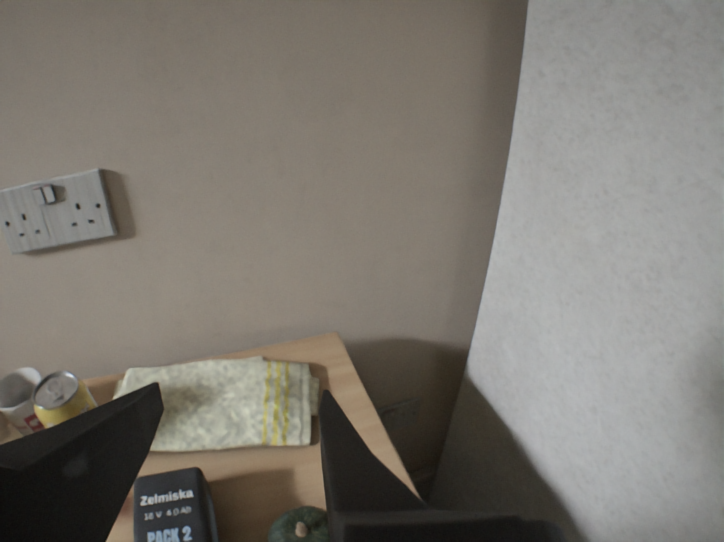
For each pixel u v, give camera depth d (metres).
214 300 0.575
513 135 0.525
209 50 0.410
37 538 0.064
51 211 0.424
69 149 0.406
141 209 0.474
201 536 0.316
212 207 0.506
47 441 0.076
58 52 0.350
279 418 0.468
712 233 0.290
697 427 0.318
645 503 0.379
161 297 0.544
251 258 0.562
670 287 0.341
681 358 0.335
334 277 0.625
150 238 0.497
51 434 0.080
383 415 0.836
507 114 0.577
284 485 0.423
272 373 0.525
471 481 0.795
